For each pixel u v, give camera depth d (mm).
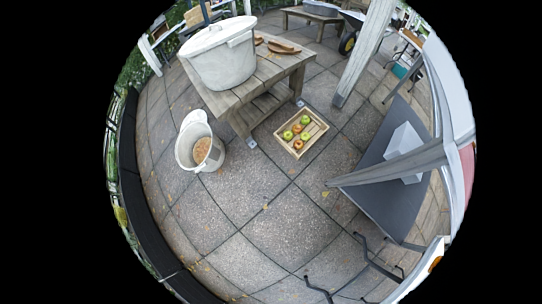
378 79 1184
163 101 1044
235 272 612
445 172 103
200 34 290
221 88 468
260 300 511
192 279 439
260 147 903
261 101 828
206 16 332
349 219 770
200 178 820
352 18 778
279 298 535
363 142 935
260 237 726
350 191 606
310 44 1311
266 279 611
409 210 558
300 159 885
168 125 942
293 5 2304
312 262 672
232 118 586
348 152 909
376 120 1002
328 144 926
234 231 727
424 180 617
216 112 457
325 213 786
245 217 762
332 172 865
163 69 1320
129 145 677
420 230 672
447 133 83
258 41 588
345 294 525
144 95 1139
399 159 230
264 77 511
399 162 221
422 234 647
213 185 812
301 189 833
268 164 870
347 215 779
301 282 609
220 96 480
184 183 799
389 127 725
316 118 896
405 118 763
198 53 251
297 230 749
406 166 195
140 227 349
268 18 1698
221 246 679
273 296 542
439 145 106
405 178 583
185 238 655
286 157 886
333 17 993
